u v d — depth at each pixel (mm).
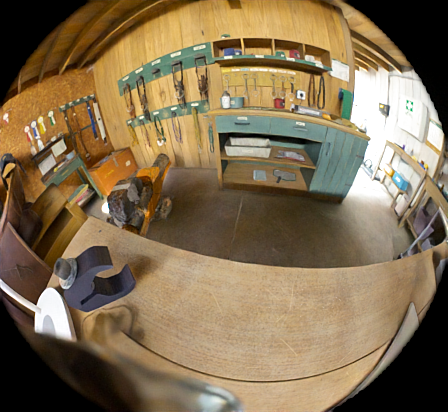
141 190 1026
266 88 1057
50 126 708
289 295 112
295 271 131
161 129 1641
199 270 149
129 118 1637
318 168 1027
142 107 1486
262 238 1047
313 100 933
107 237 191
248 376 51
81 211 313
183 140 1753
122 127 1773
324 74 692
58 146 916
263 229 1110
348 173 921
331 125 734
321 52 479
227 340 86
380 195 1148
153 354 69
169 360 67
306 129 839
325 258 804
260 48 741
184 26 618
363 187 1341
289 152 1209
